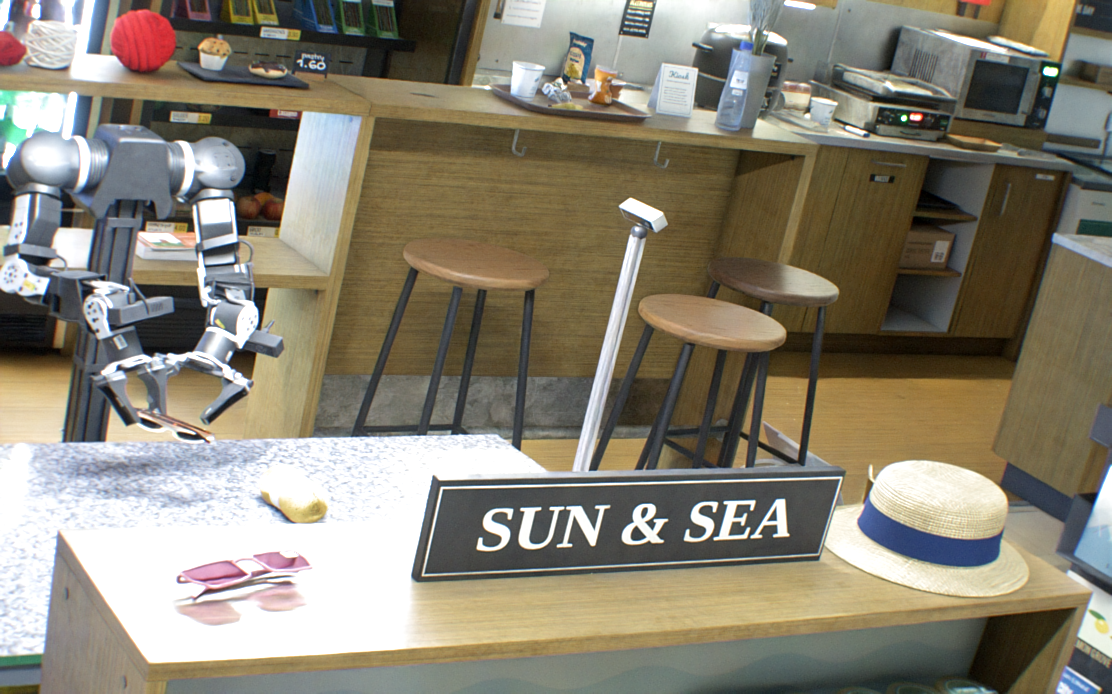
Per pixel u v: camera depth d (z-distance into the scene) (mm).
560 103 4754
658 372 5353
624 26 6874
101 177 3112
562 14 6733
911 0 7485
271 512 3020
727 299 5231
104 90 3954
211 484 3081
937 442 6400
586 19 6790
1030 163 7279
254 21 5835
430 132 4702
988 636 2312
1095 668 2463
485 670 1942
